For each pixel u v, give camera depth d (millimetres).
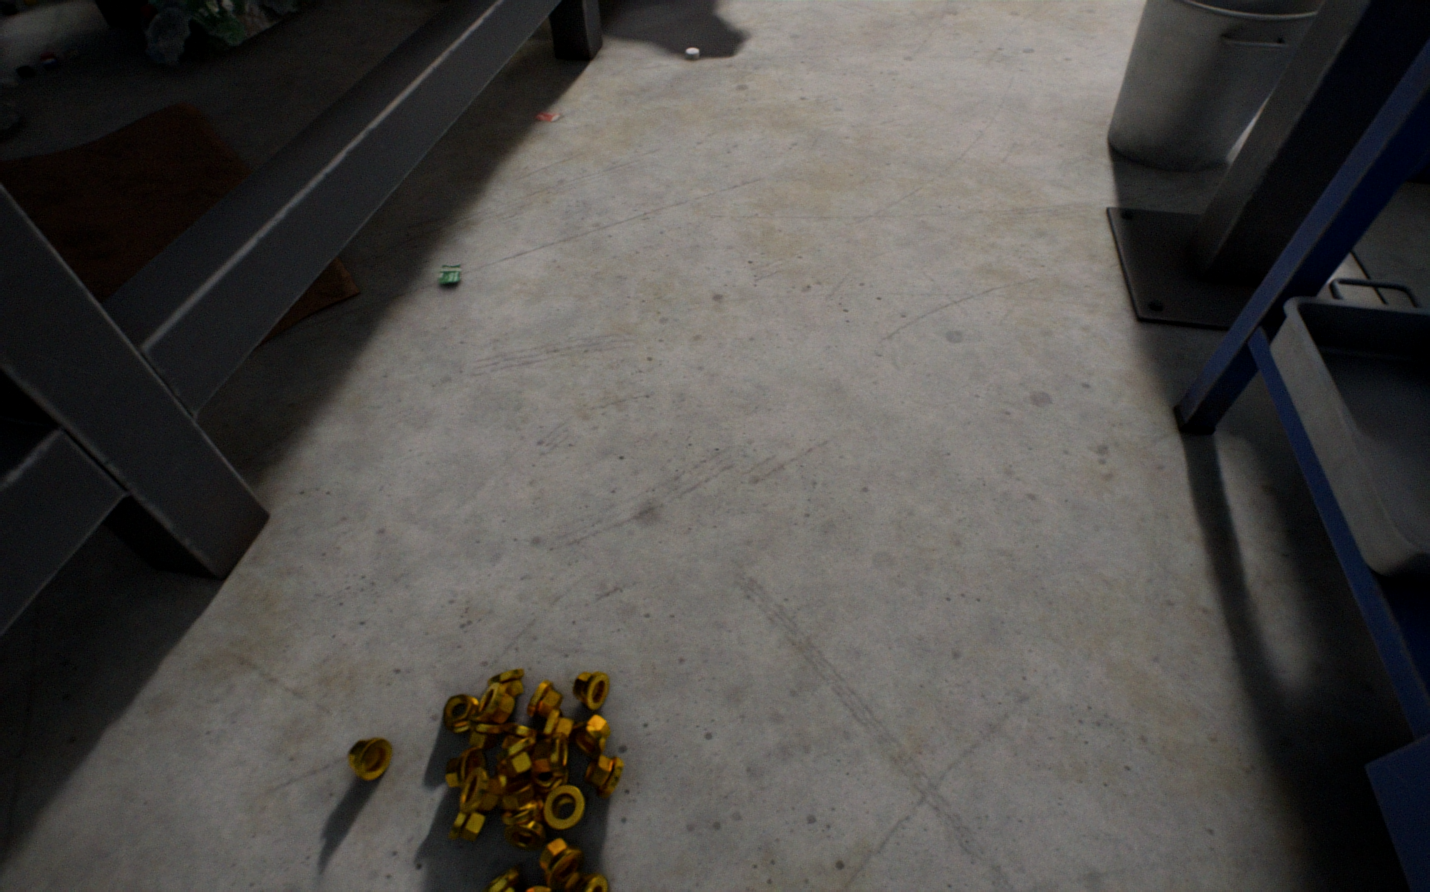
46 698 776
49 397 637
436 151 1531
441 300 1207
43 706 771
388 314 1185
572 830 688
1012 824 687
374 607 842
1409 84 673
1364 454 653
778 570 868
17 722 760
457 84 1221
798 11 2013
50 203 1406
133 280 791
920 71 1755
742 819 692
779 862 669
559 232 1332
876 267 1252
